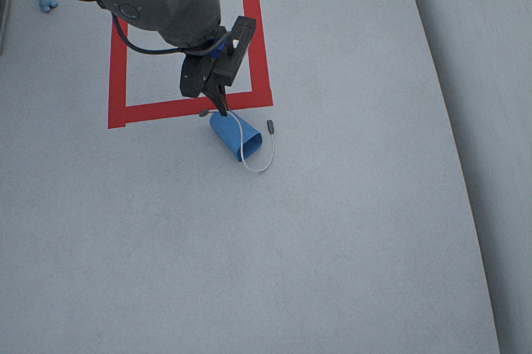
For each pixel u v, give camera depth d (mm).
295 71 978
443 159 914
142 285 845
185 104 957
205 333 818
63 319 825
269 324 822
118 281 847
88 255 862
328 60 986
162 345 812
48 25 1029
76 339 814
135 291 841
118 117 950
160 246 867
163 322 824
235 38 691
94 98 965
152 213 887
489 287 942
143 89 970
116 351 808
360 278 845
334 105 952
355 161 915
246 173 909
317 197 893
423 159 915
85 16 1034
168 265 856
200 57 701
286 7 1030
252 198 894
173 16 554
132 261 859
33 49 1009
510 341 862
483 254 959
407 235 868
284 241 868
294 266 853
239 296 838
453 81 1008
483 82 870
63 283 846
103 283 846
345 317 824
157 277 849
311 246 864
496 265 903
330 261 855
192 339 815
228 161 917
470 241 863
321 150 922
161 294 840
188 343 813
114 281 847
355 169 909
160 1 524
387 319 822
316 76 974
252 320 824
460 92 981
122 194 899
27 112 959
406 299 832
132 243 869
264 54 991
